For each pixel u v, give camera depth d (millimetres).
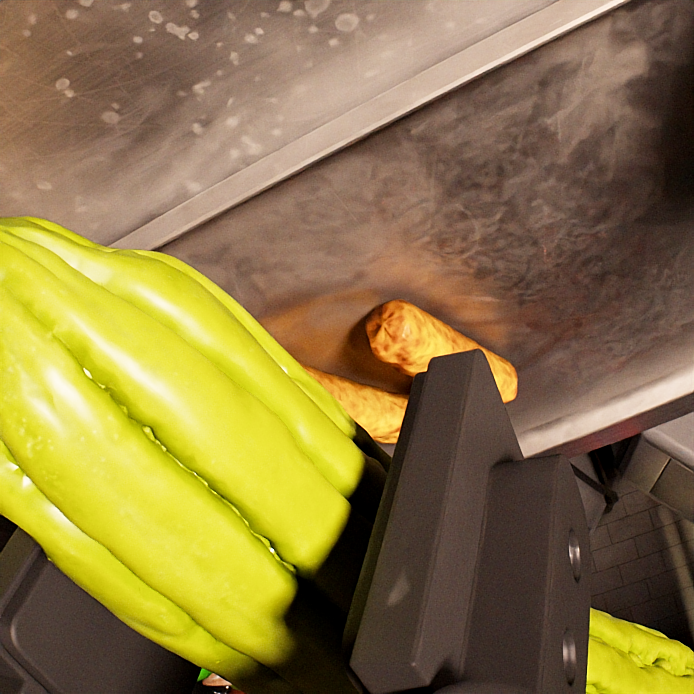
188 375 65
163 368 64
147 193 268
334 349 370
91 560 64
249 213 280
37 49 211
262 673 78
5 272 62
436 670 54
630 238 338
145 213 276
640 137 283
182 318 69
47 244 67
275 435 70
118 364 62
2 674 71
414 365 338
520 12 233
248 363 72
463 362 81
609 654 108
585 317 390
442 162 276
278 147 262
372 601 57
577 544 76
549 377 441
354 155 265
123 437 62
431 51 239
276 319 340
